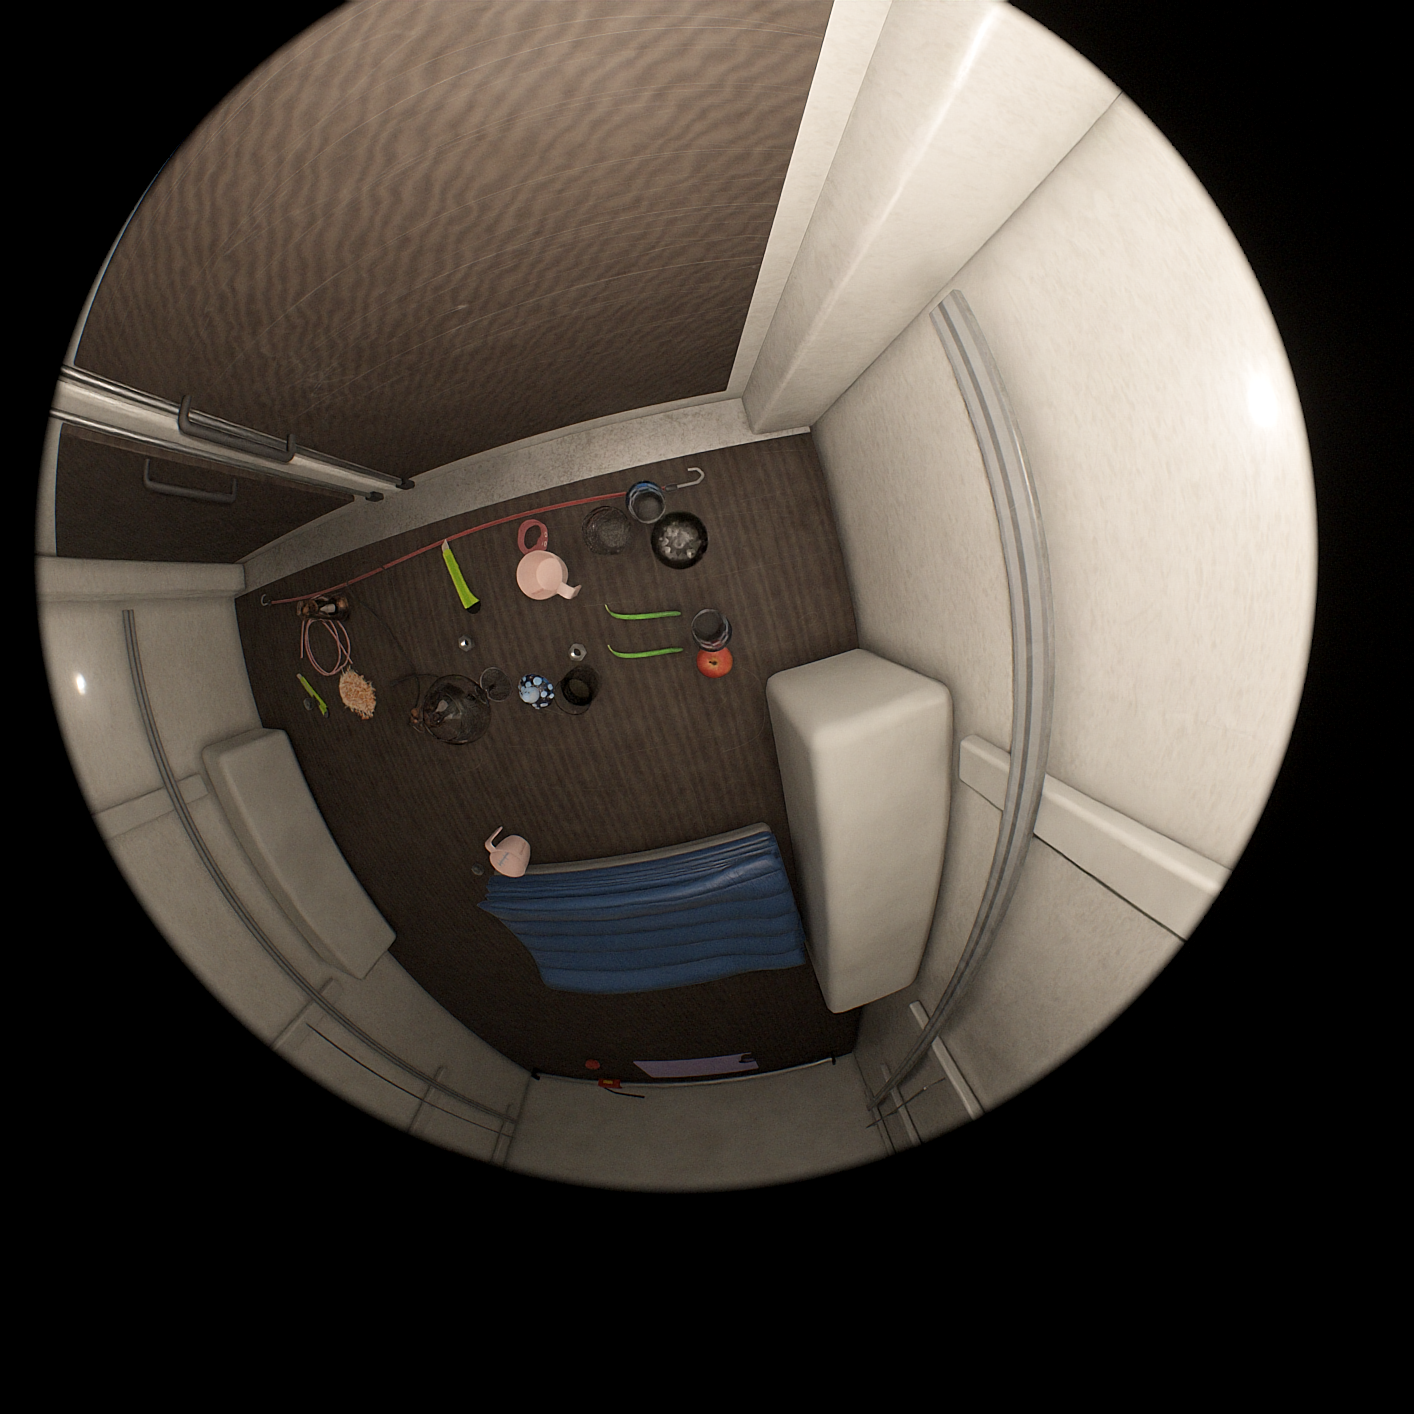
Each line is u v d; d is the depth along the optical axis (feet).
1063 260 0.448
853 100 0.442
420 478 2.462
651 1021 2.288
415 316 0.944
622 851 2.404
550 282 1.033
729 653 2.301
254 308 0.501
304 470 1.610
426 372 1.270
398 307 0.868
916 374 1.309
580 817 2.415
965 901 1.135
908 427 1.485
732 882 1.887
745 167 0.689
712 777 2.428
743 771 2.430
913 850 1.378
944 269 0.832
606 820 2.415
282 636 2.456
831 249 0.899
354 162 0.326
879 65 0.275
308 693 2.438
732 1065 2.193
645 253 1.004
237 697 2.198
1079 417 0.620
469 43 0.173
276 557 2.483
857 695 1.668
